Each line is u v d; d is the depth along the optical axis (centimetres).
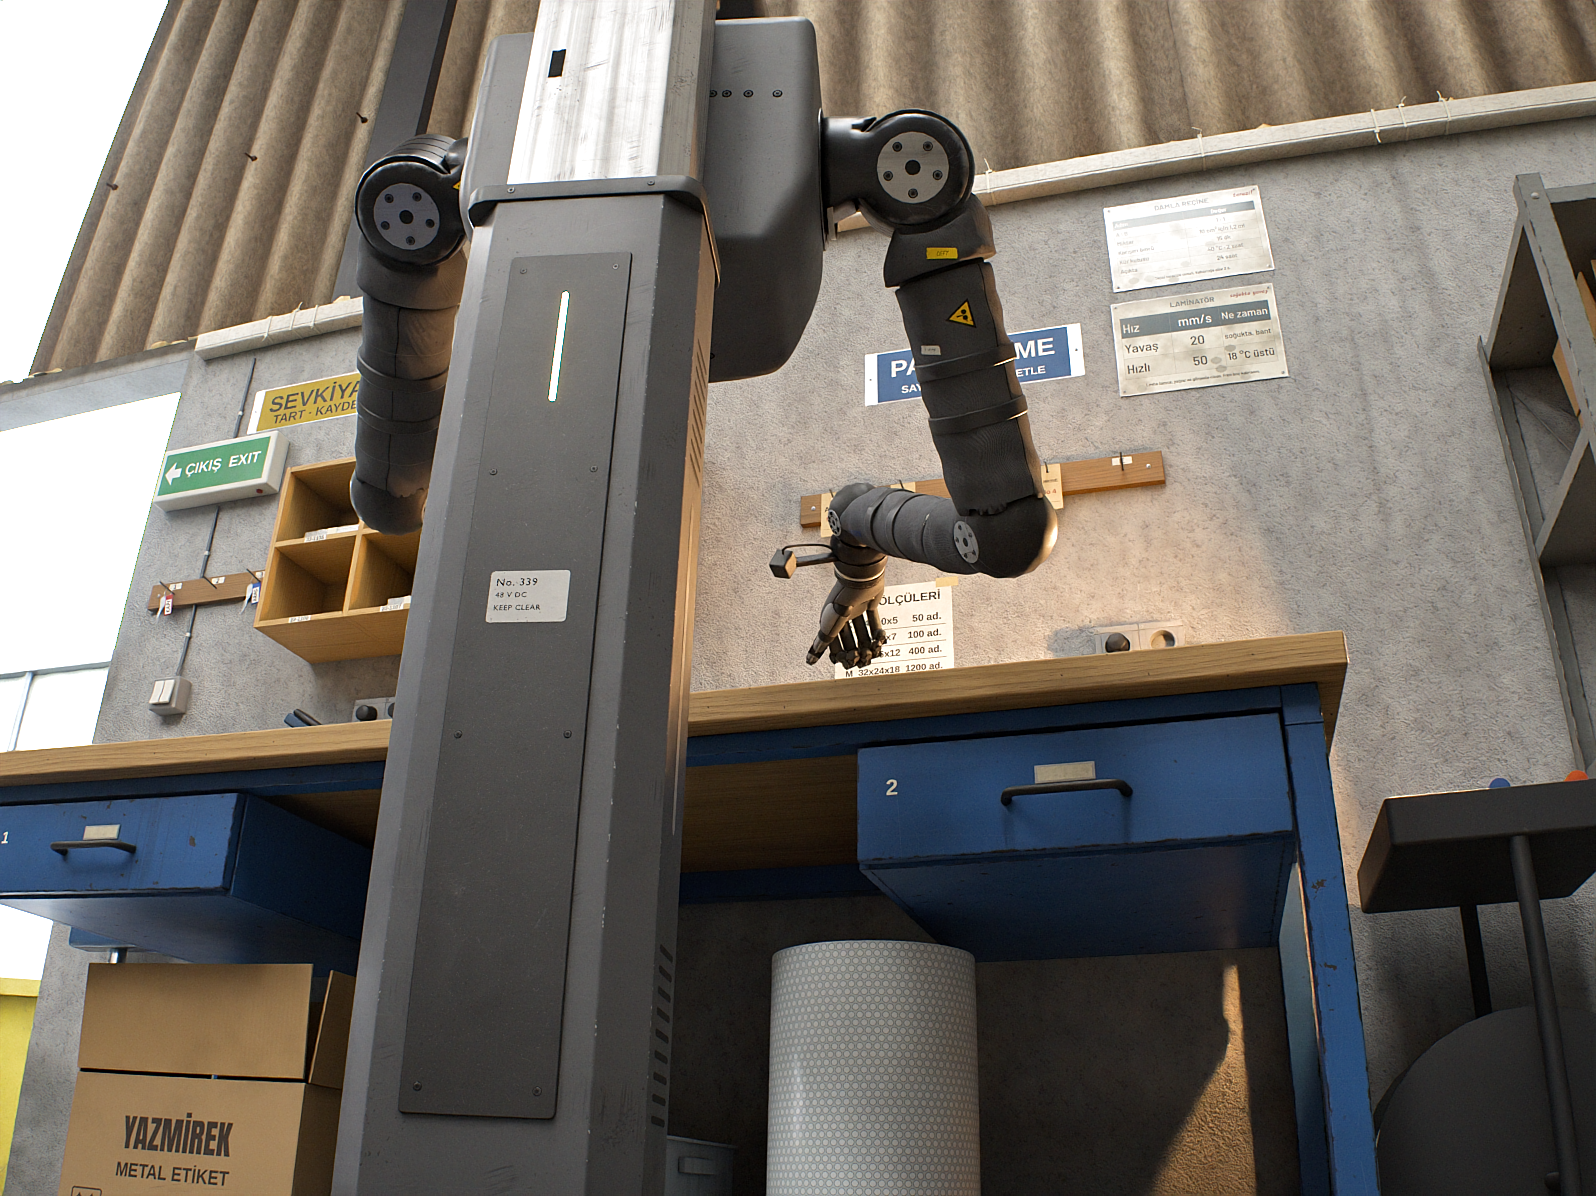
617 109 93.5
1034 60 287.5
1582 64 252.6
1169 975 196.9
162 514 301.2
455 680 73.1
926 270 114.2
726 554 251.2
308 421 299.2
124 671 284.0
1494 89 253.5
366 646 260.3
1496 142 241.3
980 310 115.7
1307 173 250.4
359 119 350.8
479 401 81.4
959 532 122.6
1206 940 180.5
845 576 154.8
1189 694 141.4
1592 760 190.6
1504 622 204.0
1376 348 230.6
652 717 73.2
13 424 349.5
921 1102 151.9
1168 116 276.9
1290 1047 180.0
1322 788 133.1
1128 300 249.7
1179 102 276.0
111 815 176.3
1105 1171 187.6
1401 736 201.5
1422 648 206.2
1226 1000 192.9
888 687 147.5
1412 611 209.2
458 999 65.5
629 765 71.1
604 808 69.5
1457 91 254.7
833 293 270.6
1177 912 163.9
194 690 275.6
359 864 195.5
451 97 347.4
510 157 106.5
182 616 285.6
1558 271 177.4
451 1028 64.9
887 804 145.6
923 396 120.5
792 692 150.6
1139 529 229.2
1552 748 193.8
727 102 107.3
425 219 116.8
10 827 181.0
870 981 157.0
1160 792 137.5
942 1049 155.9
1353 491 220.7
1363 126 246.7
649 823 70.8
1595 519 190.1
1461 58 256.2
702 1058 211.9
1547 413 216.1
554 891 67.6
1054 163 263.9
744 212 101.9
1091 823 138.2
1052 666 143.0
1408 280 234.4
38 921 1471.6
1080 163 262.0
